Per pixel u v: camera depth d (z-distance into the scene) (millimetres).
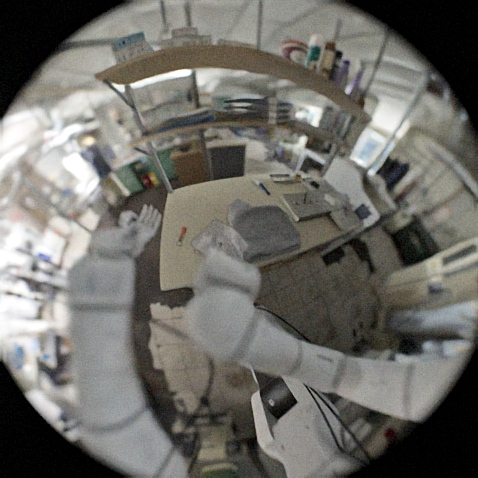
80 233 1600
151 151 451
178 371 700
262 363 97
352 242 1601
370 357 450
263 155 3378
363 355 548
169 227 599
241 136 4507
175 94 972
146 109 1071
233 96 2936
